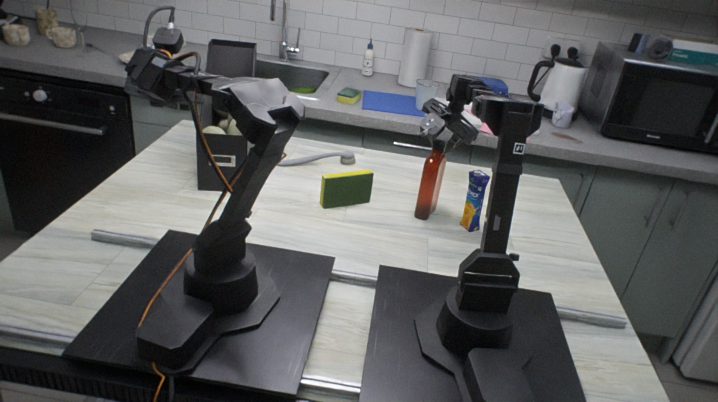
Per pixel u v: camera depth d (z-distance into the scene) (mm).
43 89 1951
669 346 2178
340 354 921
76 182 2136
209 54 1424
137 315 906
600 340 1043
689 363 2087
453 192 1544
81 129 1946
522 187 1637
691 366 2081
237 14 2313
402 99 2041
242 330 902
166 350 785
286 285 1028
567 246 1352
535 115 845
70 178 2130
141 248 1117
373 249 1226
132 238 1110
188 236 1132
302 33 2317
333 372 883
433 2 2189
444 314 921
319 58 2360
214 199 1334
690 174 1773
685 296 2047
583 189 1889
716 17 2085
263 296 978
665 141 1905
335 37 2308
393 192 1495
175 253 1074
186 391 816
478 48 2254
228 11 2312
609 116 1887
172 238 1118
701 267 1978
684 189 1842
